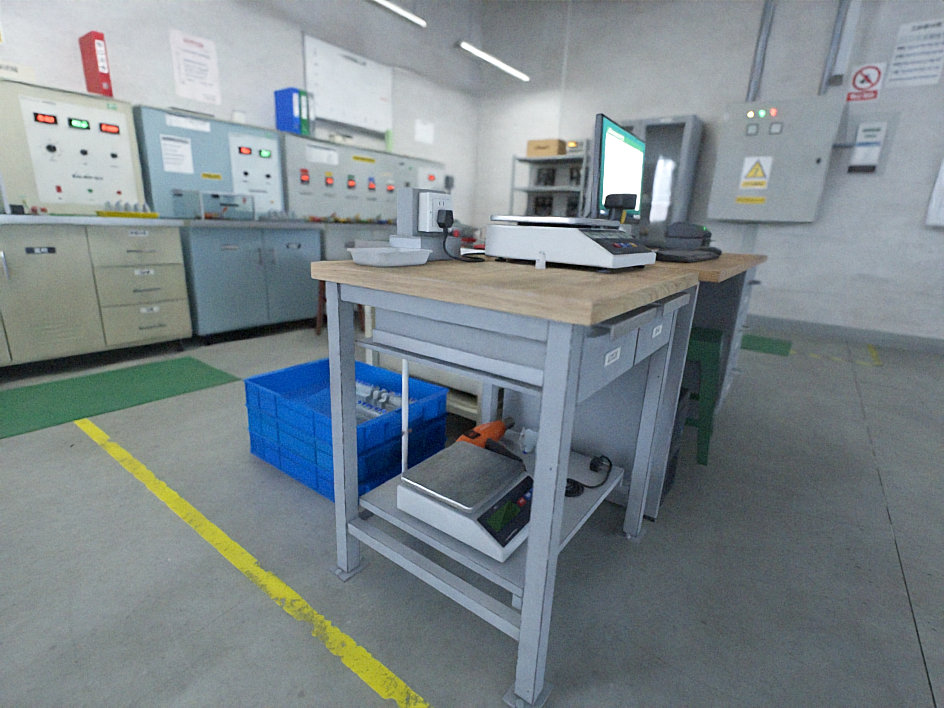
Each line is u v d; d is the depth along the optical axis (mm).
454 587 905
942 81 3326
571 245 992
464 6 5063
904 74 3430
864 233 3735
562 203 5203
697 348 1683
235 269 2950
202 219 2756
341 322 953
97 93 2616
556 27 4867
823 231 3887
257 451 1638
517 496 1017
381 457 1385
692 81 4236
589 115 4840
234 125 3190
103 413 1927
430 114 4973
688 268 1185
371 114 4344
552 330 660
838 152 3734
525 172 5398
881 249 3693
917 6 3327
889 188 3597
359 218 4202
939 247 3497
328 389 1774
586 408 1439
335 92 3999
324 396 1704
